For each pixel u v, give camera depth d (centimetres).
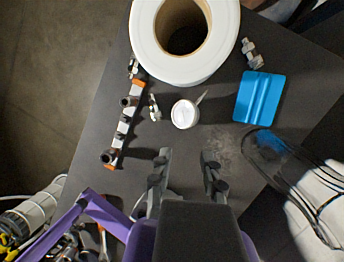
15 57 146.4
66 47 136.2
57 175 171.0
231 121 32.3
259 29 27.9
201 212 6.0
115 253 46.4
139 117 35.3
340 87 27.9
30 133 163.9
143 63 22.1
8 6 136.2
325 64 27.5
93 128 37.9
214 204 6.4
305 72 28.3
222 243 5.0
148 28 20.9
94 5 124.5
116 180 40.3
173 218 5.7
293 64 28.3
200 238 5.1
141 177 38.9
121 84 34.3
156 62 21.8
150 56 21.7
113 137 37.6
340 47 51.5
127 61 32.9
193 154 35.3
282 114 30.4
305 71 28.2
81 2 125.6
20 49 143.7
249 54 27.2
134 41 21.6
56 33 134.8
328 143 37.6
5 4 136.2
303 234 32.0
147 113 34.8
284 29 27.3
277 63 28.6
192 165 35.9
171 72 21.7
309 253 29.3
